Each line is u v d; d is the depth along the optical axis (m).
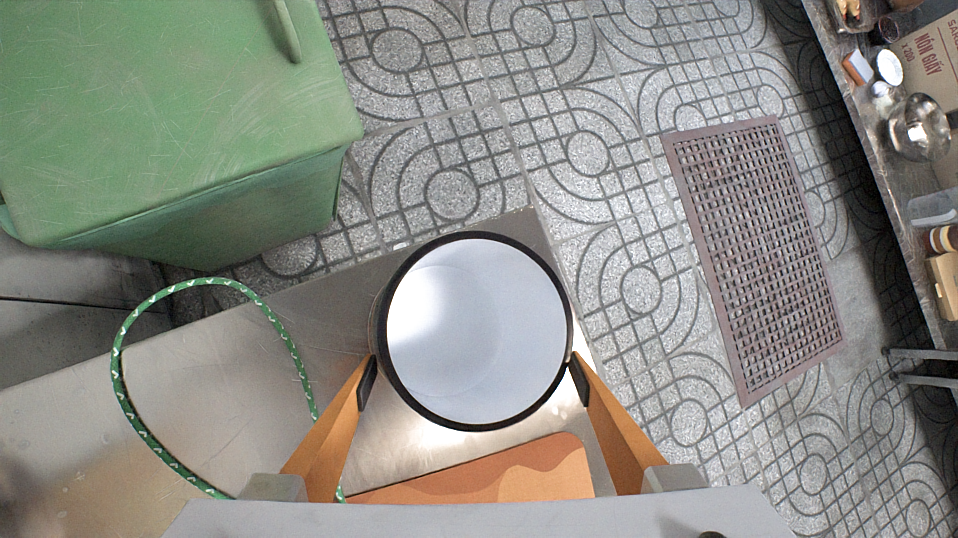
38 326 0.489
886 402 1.530
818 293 1.480
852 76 1.379
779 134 1.508
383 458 0.274
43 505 0.219
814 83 1.619
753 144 1.466
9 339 0.441
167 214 0.480
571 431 0.310
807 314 1.444
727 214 1.387
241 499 0.103
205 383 0.250
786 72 1.577
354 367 0.276
